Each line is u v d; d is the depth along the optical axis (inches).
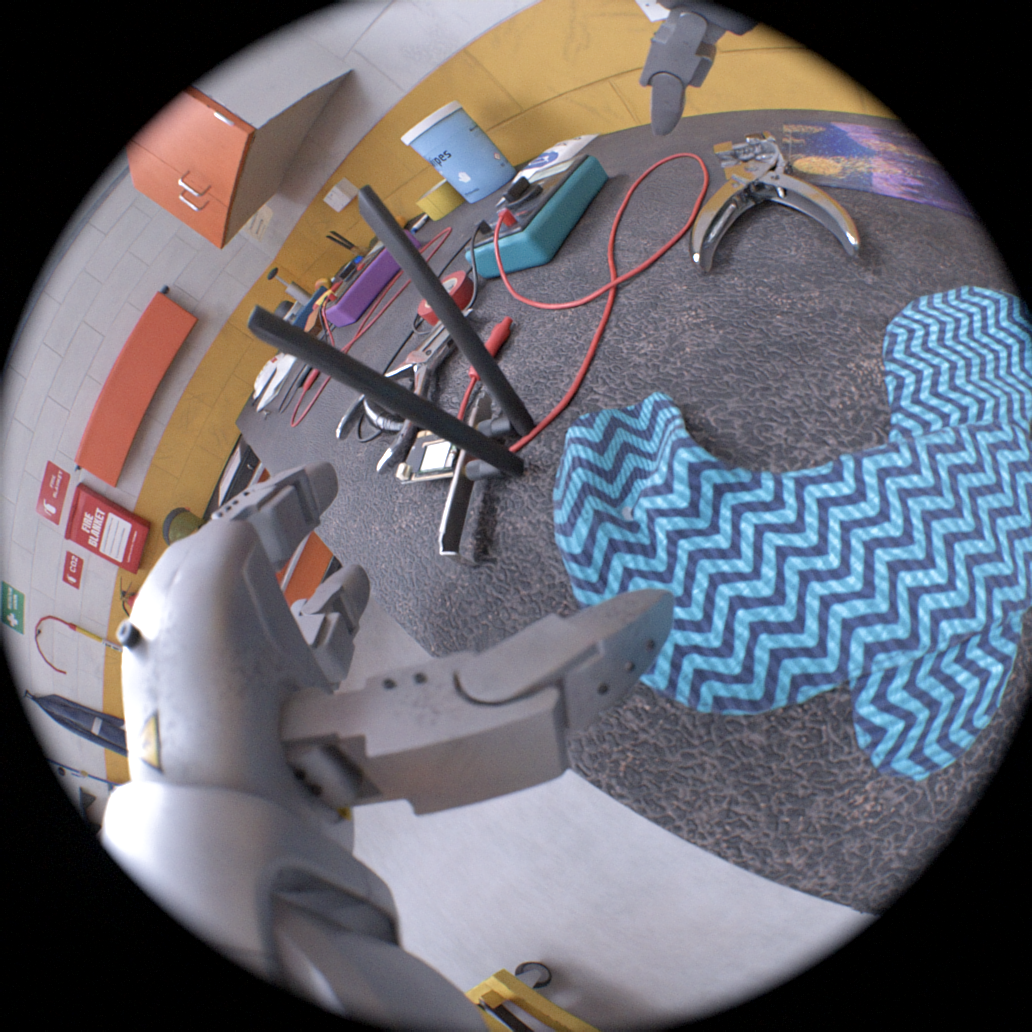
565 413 8.50
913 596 3.16
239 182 20.32
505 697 2.61
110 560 44.88
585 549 6.00
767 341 6.27
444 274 17.32
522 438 8.94
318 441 17.07
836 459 4.65
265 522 4.48
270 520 4.49
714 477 5.41
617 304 9.08
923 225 4.12
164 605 2.18
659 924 22.23
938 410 3.61
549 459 8.22
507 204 12.03
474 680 2.81
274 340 3.39
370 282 22.38
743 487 5.42
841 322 5.37
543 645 3.10
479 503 8.87
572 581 6.18
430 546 9.24
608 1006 16.21
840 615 3.84
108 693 45.26
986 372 2.91
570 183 11.46
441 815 42.36
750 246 7.34
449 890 35.66
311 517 6.14
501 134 21.50
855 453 4.43
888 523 3.77
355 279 21.79
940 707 2.40
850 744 3.20
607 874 28.67
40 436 28.80
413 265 5.36
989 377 2.85
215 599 2.44
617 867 28.66
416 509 10.13
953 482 3.15
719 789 4.00
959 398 3.29
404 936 33.44
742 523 5.29
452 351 12.73
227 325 55.98
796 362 5.77
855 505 4.25
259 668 2.43
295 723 2.40
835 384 5.17
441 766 2.38
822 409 5.22
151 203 31.16
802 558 4.56
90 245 24.35
